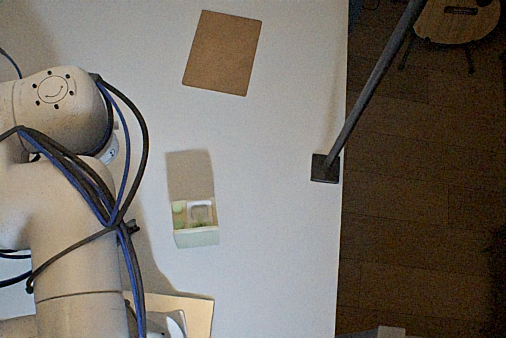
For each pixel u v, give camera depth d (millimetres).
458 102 2203
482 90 2234
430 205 2026
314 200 1067
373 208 2006
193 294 984
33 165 458
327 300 997
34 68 1133
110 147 583
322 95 1155
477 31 2084
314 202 1066
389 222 1990
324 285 1007
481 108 2201
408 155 2096
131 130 1095
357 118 838
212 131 1107
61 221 432
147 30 1186
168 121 1108
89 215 443
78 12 1193
